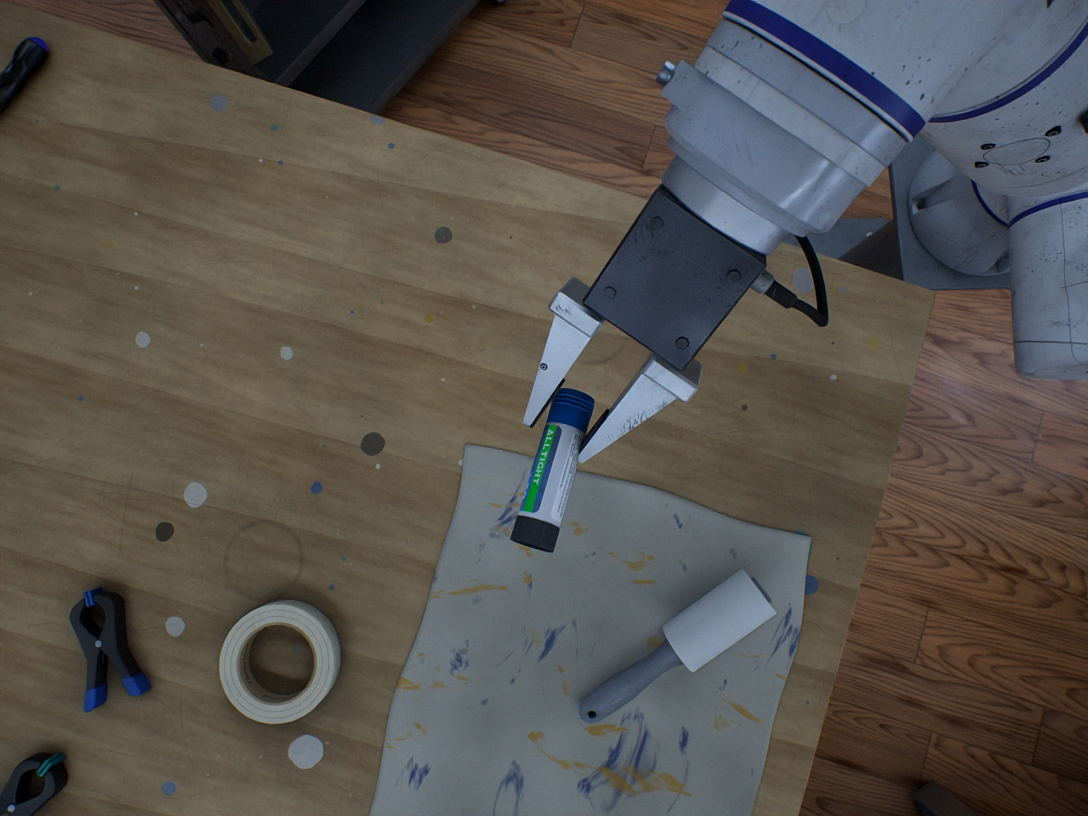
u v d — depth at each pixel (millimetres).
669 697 685
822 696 686
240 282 737
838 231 1623
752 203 285
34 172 752
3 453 715
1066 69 283
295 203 748
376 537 705
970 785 1486
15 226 745
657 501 708
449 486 711
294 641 693
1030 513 1556
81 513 708
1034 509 1557
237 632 670
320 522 707
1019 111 300
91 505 709
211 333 731
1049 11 255
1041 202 713
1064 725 1501
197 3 1125
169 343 729
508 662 690
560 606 696
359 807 674
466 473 712
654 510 707
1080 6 262
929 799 1429
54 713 684
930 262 929
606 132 1666
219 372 726
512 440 717
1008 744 1496
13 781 658
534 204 748
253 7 1106
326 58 1556
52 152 755
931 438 1577
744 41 265
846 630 694
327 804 674
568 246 742
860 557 703
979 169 364
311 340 730
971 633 1524
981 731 1499
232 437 717
